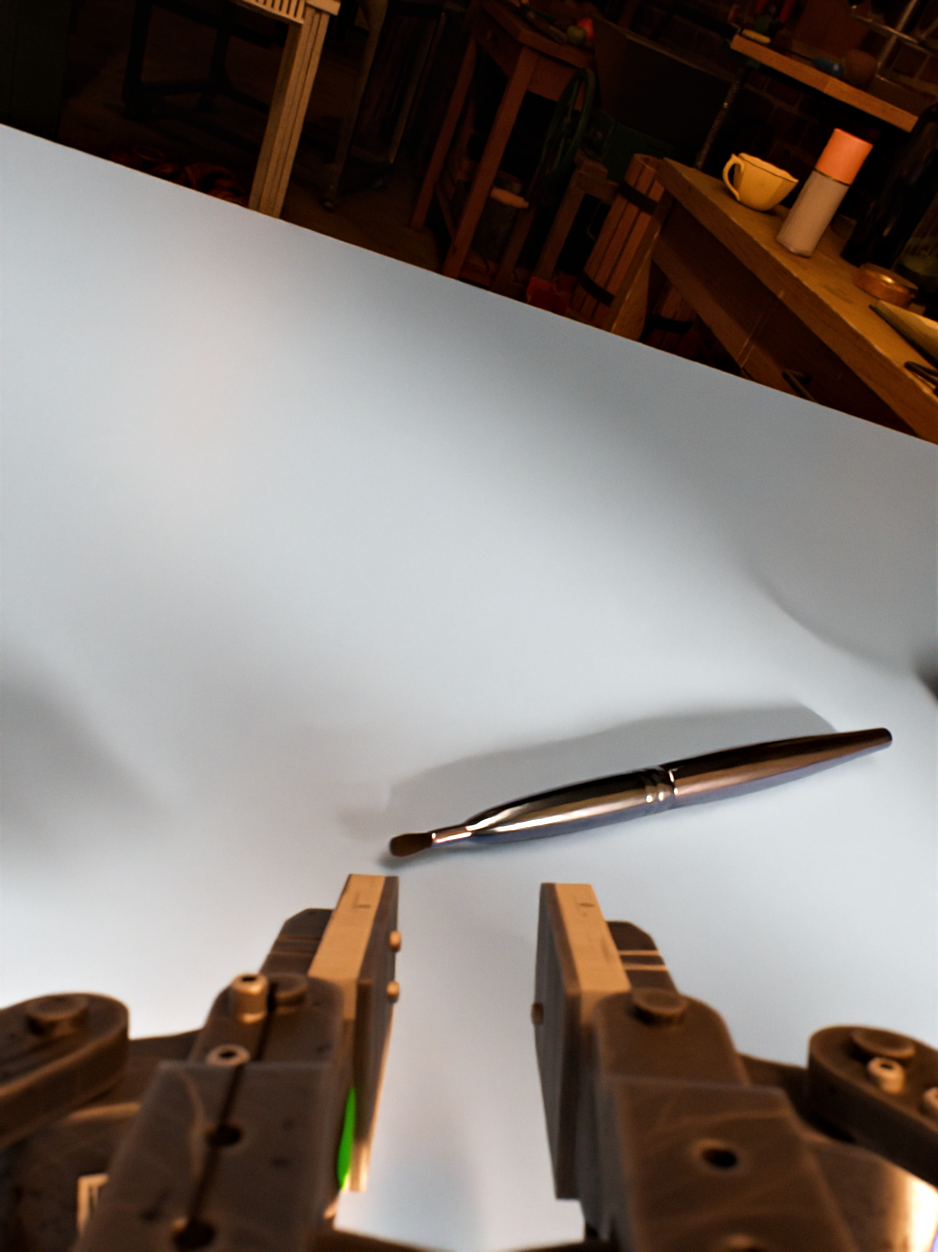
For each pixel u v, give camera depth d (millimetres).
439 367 401
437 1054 161
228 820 183
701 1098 67
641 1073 80
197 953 159
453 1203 143
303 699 216
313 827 189
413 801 204
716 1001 191
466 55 3625
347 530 277
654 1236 53
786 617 336
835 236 1585
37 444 255
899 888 241
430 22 3966
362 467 310
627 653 280
